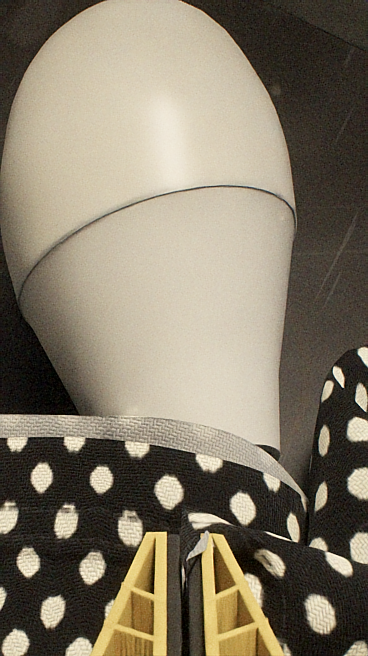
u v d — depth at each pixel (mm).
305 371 278
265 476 231
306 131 307
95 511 235
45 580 238
